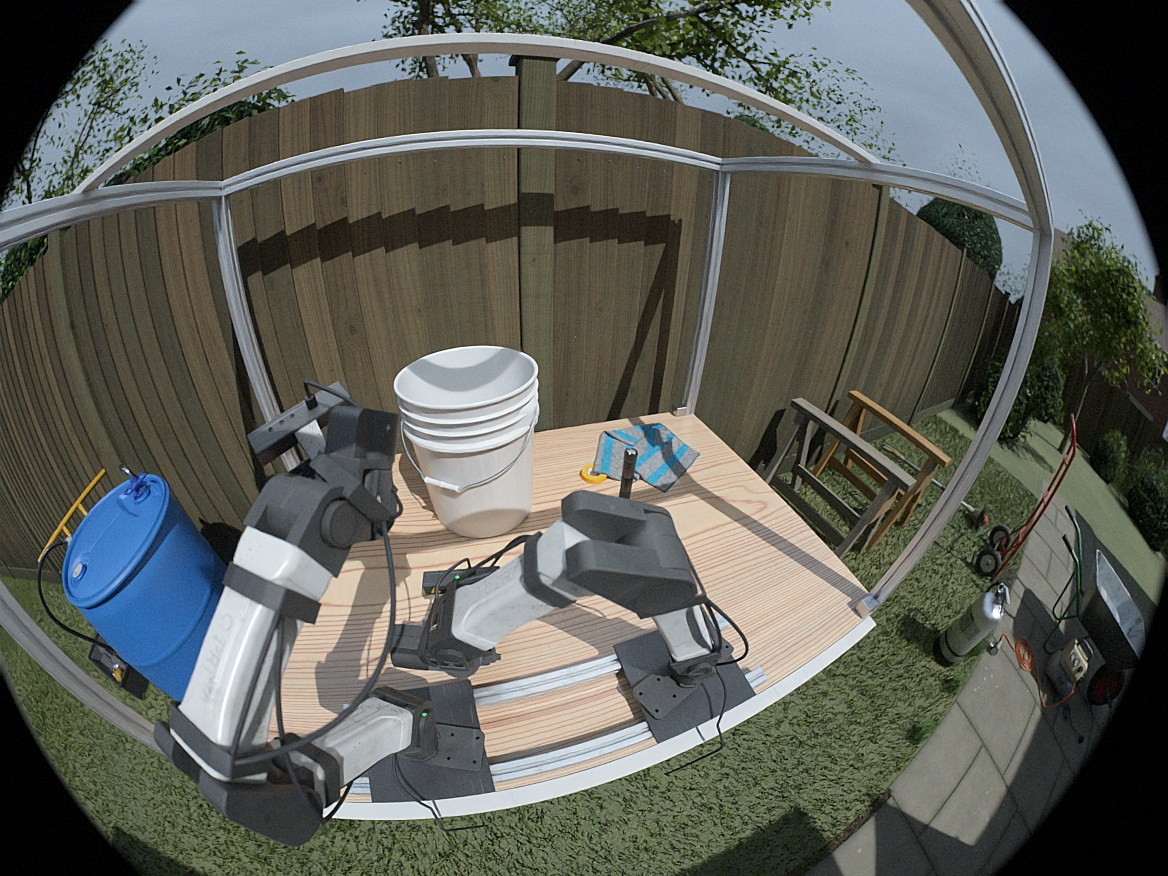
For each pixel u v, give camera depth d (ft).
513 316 3.635
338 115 2.019
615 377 4.453
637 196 3.301
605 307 3.898
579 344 4.043
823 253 4.384
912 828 1.176
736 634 2.067
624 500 1.134
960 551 4.679
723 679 1.566
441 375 2.839
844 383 6.093
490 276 3.366
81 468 2.119
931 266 5.416
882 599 1.947
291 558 0.641
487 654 1.201
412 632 1.346
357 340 3.218
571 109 2.642
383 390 3.607
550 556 1.008
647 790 2.623
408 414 2.177
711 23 5.524
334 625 2.000
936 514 1.559
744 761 2.766
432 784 1.208
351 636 1.957
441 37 0.774
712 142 3.124
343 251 2.730
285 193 2.242
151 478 2.069
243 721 0.389
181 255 2.012
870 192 3.953
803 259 4.321
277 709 0.491
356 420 0.923
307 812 0.439
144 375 2.317
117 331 1.899
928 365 7.539
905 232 4.656
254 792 0.324
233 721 0.397
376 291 3.048
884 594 1.934
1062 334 5.391
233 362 2.813
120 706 0.410
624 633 2.126
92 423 2.028
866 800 1.848
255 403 3.111
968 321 7.597
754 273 4.227
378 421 0.999
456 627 1.125
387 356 3.420
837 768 2.353
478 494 2.487
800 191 3.705
